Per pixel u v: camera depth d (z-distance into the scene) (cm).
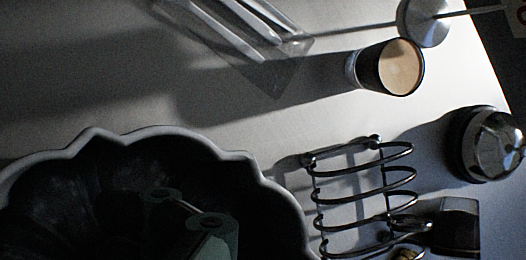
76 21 35.9
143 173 38.2
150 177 38.4
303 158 43.3
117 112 37.6
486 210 53.9
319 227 41.3
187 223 12.1
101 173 36.9
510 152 47.4
